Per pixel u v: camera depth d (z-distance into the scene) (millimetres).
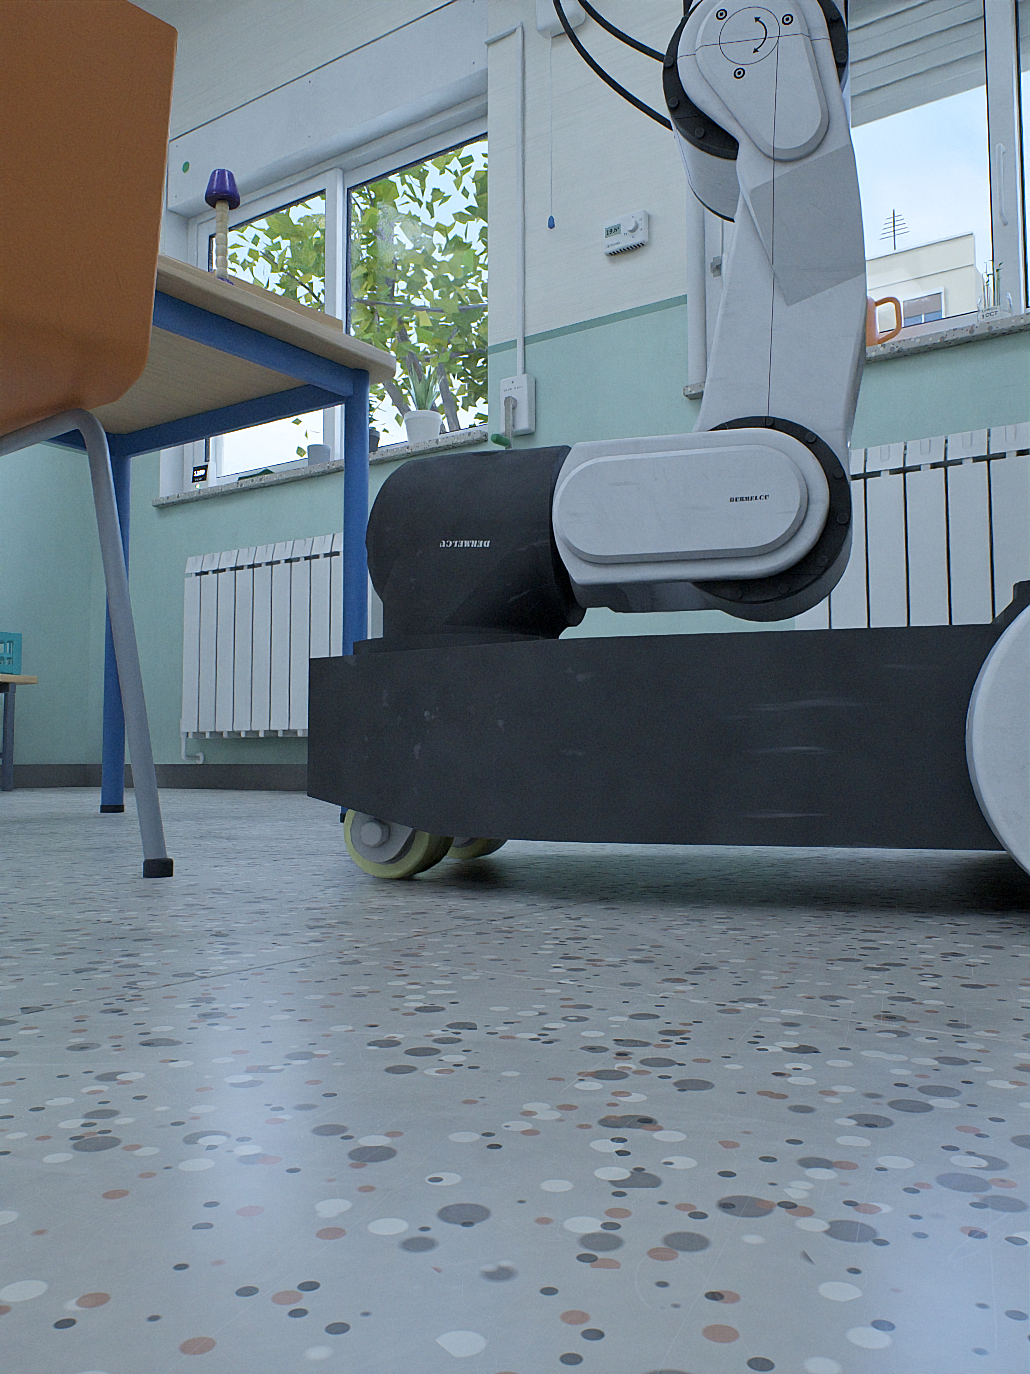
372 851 852
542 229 2989
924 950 549
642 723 702
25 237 858
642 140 2826
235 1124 290
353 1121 292
